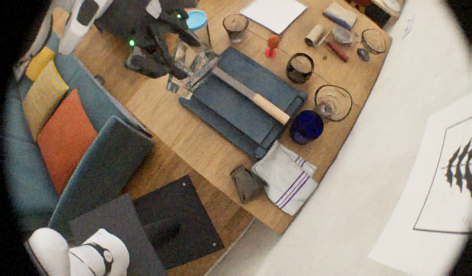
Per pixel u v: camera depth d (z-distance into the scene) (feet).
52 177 2.712
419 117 0.966
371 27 2.646
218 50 2.423
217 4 5.739
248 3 2.626
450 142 0.368
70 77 3.563
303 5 2.642
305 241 1.425
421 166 0.459
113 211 2.057
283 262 1.466
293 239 1.665
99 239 1.753
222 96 2.134
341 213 1.241
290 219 2.028
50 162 2.693
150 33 0.798
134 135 3.478
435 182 0.363
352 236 0.938
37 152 3.179
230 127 2.149
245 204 2.053
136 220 2.052
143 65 0.792
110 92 5.014
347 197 1.320
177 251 4.184
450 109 0.419
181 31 1.006
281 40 2.483
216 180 2.097
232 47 2.362
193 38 1.051
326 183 1.934
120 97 4.985
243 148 2.107
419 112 0.991
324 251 1.081
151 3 0.654
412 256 0.295
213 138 2.188
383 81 2.108
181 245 4.221
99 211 2.044
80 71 3.598
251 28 2.514
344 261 0.836
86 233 1.966
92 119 3.355
